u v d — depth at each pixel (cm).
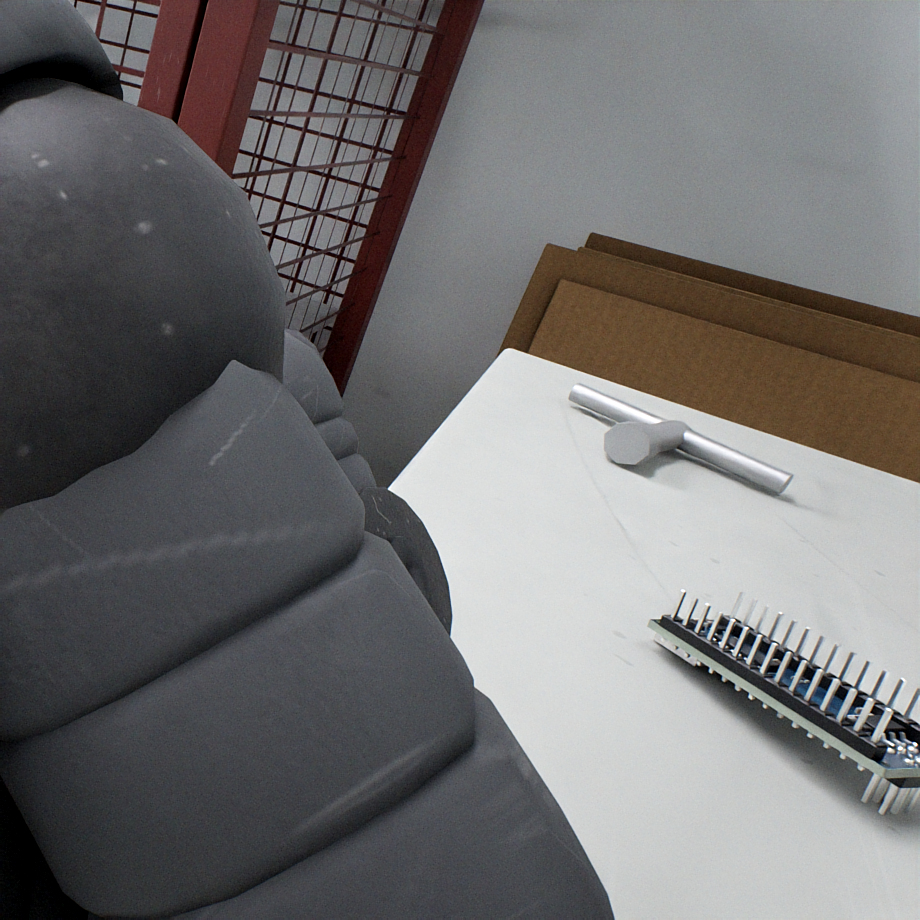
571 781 14.7
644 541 23.5
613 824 14.0
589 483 26.4
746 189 85.3
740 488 28.5
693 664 18.3
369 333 106.5
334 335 103.6
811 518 27.3
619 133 89.4
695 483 28.1
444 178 98.6
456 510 23.0
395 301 104.1
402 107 99.2
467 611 18.7
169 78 53.1
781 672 16.4
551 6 90.1
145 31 112.8
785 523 26.6
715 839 14.2
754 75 83.2
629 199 90.2
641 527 24.3
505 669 17.2
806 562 24.4
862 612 22.3
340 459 7.4
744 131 84.4
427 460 25.6
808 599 22.4
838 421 78.1
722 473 29.4
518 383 34.0
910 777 15.1
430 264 101.3
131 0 112.9
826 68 80.6
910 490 31.5
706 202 87.0
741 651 17.7
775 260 85.3
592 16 88.5
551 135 92.4
